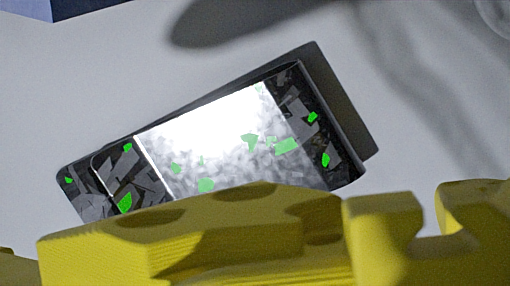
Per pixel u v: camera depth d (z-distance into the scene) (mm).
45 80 235
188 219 106
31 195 240
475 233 89
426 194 241
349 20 233
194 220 106
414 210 88
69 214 241
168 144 235
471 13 233
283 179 233
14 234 242
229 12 233
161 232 103
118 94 236
